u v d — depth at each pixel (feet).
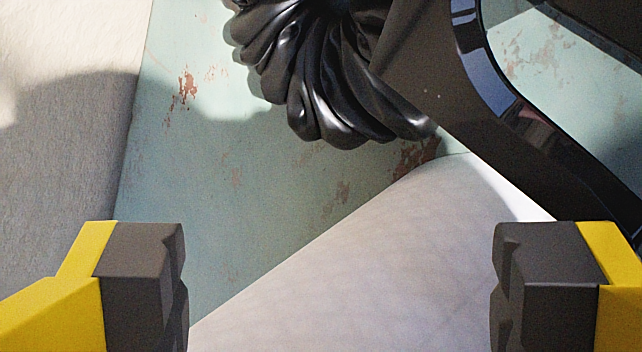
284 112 1.123
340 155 1.066
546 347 0.305
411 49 0.562
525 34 0.846
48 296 0.319
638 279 0.293
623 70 0.782
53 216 1.453
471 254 0.722
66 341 0.320
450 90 0.548
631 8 0.743
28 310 0.309
